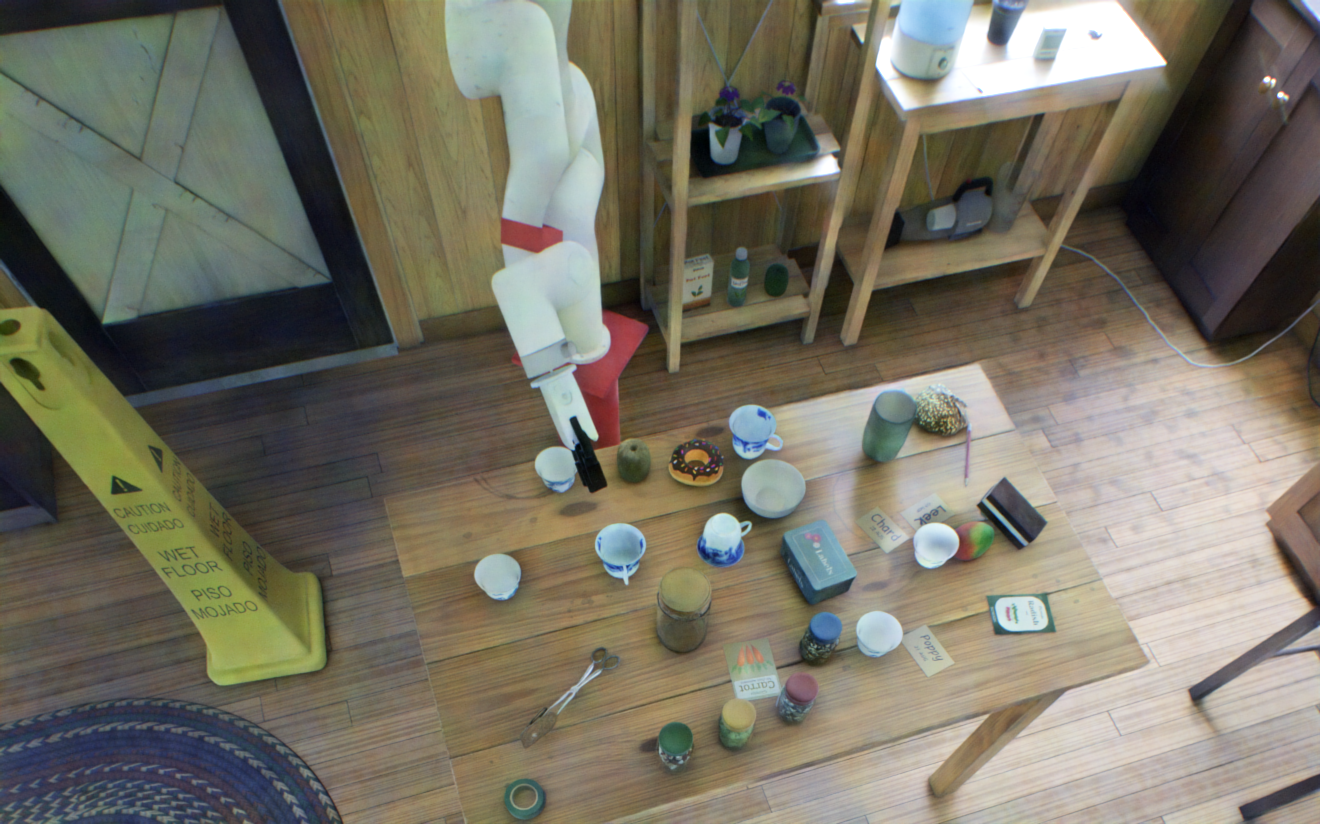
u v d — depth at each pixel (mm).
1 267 1960
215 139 1873
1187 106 2433
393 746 2037
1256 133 2266
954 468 1470
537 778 1234
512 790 1204
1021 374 2552
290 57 1770
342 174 1994
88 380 1369
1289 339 2653
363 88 1860
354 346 2438
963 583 1386
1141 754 2115
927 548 1393
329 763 2015
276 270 2172
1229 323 2540
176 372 2339
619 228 2361
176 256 2072
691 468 1400
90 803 1948
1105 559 2322
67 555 2186
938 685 1317
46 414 1354
